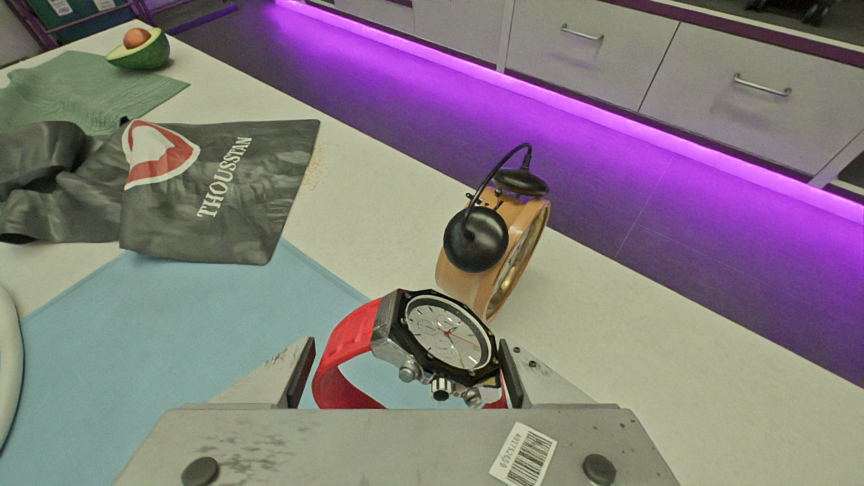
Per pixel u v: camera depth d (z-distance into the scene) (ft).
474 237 0.855
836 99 3.136
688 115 3.922
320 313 1.197
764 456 0.940
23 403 1.035
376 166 1.622
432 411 0.286
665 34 3.594
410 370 0.387
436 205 1.478
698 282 3.379
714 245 3.628
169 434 0.258
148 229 1.302
